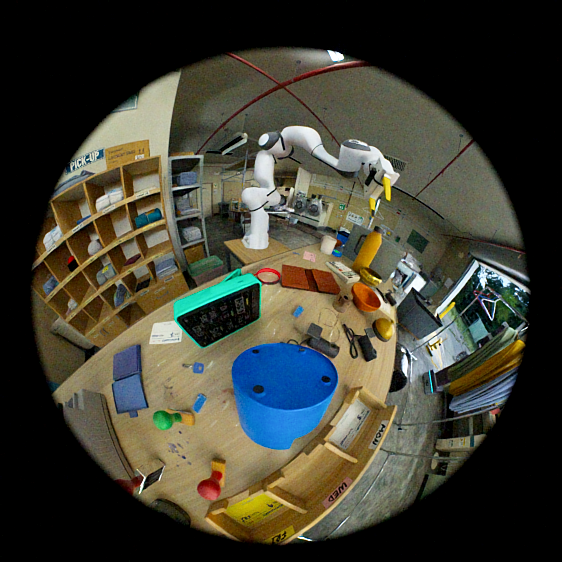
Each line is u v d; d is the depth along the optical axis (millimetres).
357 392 150
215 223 4135
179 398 115
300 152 2289
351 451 70
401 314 1434
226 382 165
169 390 117
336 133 849
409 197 1838
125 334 139
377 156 133
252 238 693
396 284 2422
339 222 5483
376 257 521
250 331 248
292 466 62
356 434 98
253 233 676
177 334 199
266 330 257
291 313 301
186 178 768
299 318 294
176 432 65
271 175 444
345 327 284
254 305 227
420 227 2432
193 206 4255
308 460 70
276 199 569
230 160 3224
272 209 3181
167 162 381
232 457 65
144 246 698
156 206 639
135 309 863
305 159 2839
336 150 1571
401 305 1548
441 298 1812
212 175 3718
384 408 109
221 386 157
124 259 577
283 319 284
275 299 327
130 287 646
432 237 2138
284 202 5436
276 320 279
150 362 135
